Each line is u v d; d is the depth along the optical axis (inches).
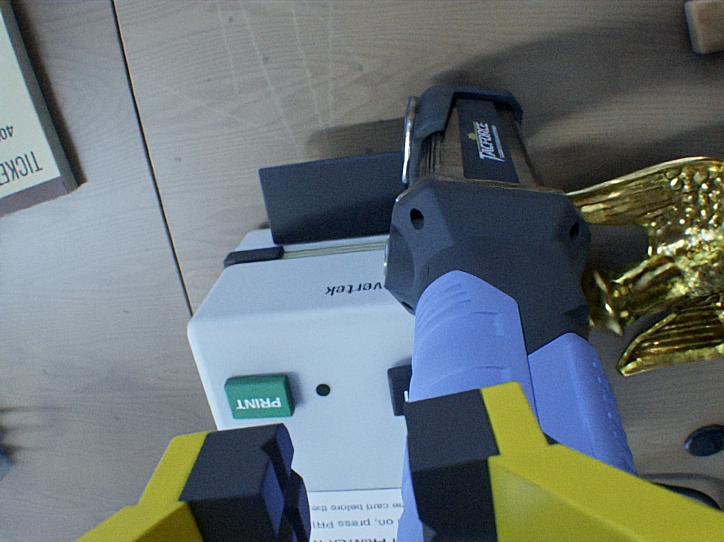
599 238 14.53
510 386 2.83
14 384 18.30
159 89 13.85
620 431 4.40
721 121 12.96
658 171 12.30
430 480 2.40
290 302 10.97
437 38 12.88
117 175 14.88
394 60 13.17
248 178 14.65
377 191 12.95
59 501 20.60
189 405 17.87
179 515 2.39
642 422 16.81
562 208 6.93
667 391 16.29
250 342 10.80
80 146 14.62
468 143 9.62
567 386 4.52
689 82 12.67
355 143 14.07
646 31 12.31
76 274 16.26
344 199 13.09
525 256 6.34
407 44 12.99
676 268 12.82
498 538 2.46
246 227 15.22
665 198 12.86
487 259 6.23
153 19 13.13
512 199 6.99
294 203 13.23
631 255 14.64
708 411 16.48
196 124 14.16
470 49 12.92
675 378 16.08
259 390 10.90
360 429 11.44
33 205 14.83
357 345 10.64
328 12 12.82
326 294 11.05
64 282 16.41
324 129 13.99
